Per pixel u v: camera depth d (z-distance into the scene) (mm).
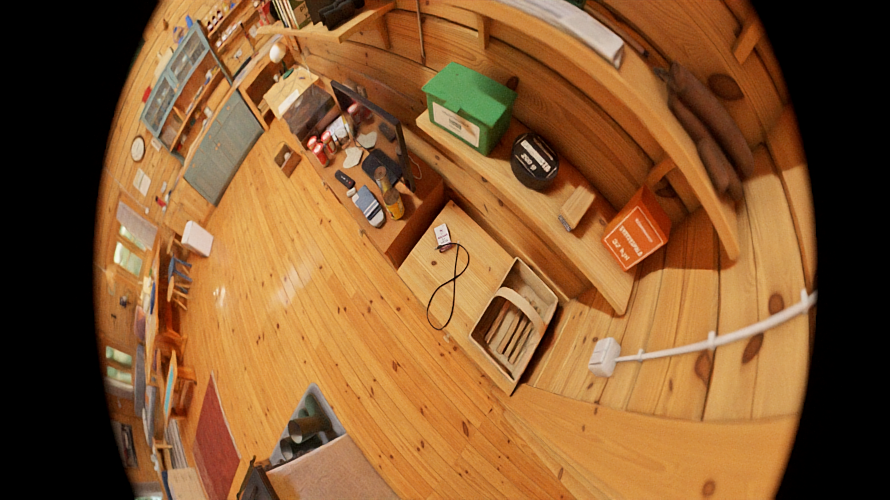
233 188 1968
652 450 154
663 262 337
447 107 417
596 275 410
